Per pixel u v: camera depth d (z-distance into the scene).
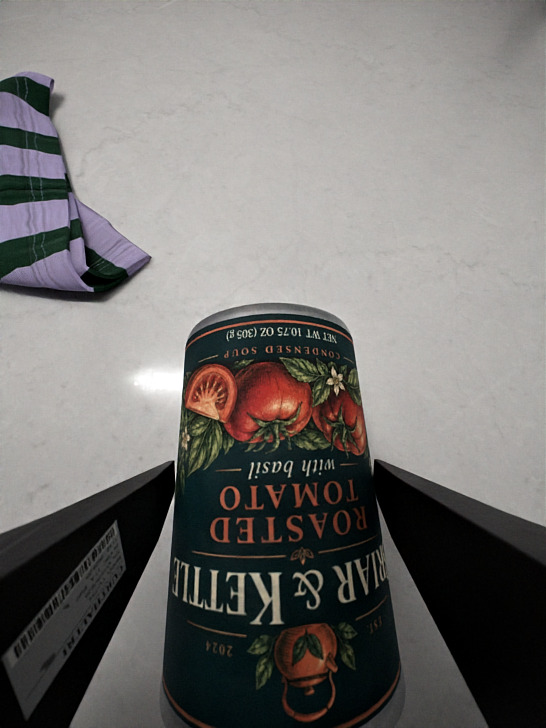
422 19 0.267
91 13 0.266
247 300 0.163
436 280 0.168
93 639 0.055
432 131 0.214
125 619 0.113
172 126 0.213
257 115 0.218
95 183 0.193
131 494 0.066
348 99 0.226
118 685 0.106
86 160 0.200
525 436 0.138
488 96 0.228
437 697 0.106
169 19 0.264
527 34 0.260
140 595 0.116
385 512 0.084
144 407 0.142
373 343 0.154
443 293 0.165
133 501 0.067
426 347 0.154
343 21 0.265
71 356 0.151
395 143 0.209
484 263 0.173
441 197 0.191
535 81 0.236
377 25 0.263
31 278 0.150
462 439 0.138
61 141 0.207
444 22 0.266
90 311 0.160
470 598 0.054
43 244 0.155
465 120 0.218
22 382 0.146
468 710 0.105
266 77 0.235
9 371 0.148
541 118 0.220
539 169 0.201
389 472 0.081
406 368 0.150
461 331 0.157
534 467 0.134
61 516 0.055
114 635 0.111
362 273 0.170
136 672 0.108
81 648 0.052
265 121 0.216
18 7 0.269
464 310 0.162
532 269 0.172
